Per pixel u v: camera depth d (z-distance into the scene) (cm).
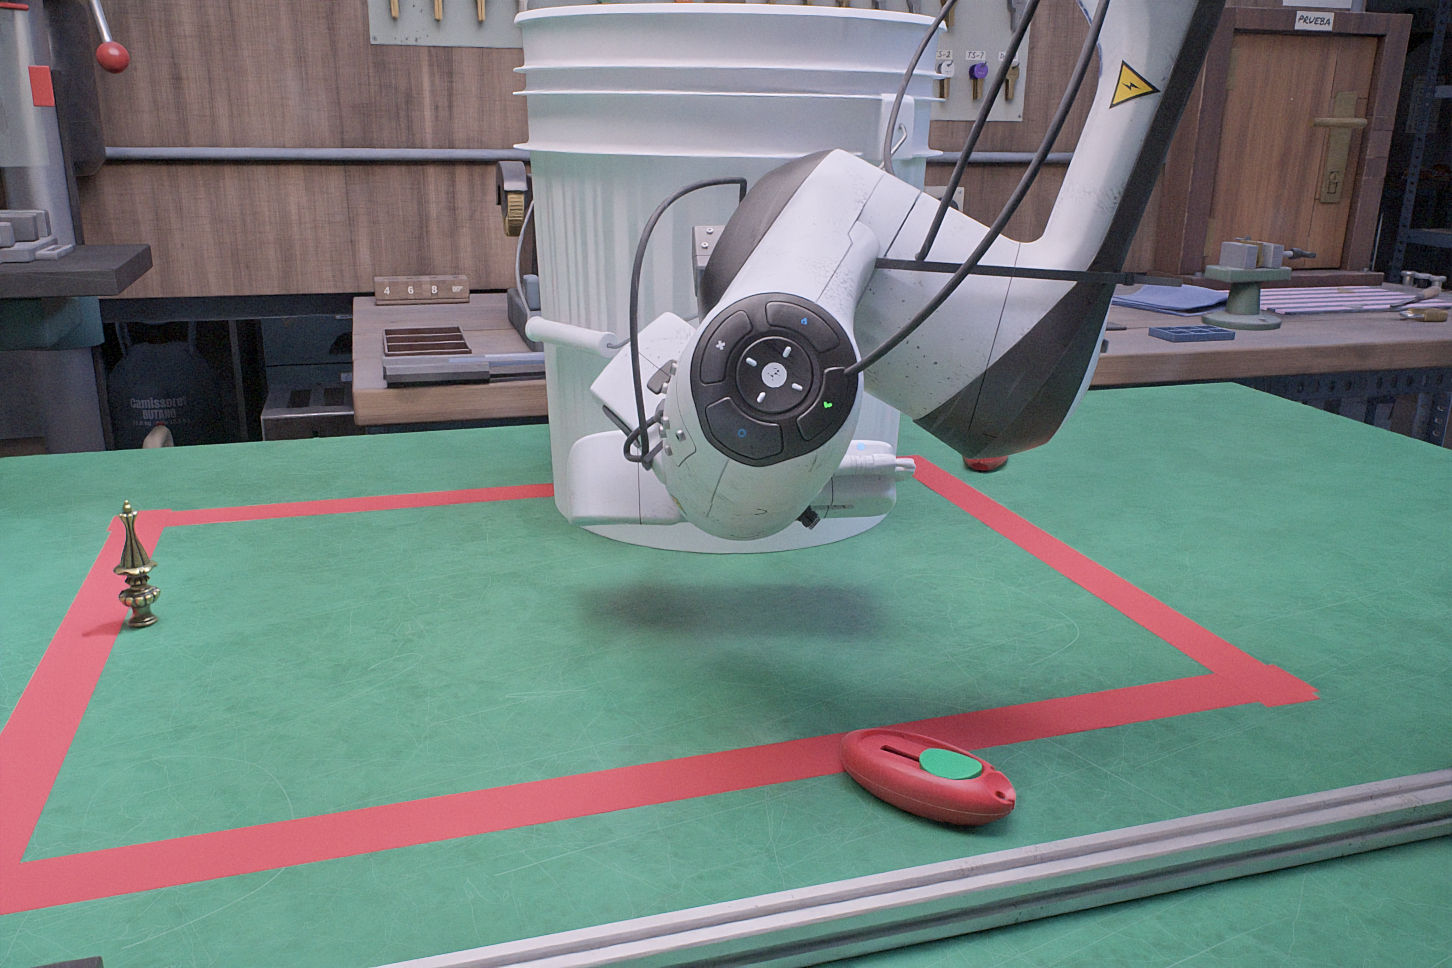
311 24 162.1
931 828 51.7
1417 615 74.8
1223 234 196.1
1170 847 47.2
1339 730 60.6
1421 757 58.1
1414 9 624.1
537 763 56.4
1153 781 55.7
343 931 44.7
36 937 44.1
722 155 73.2
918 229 53.6
